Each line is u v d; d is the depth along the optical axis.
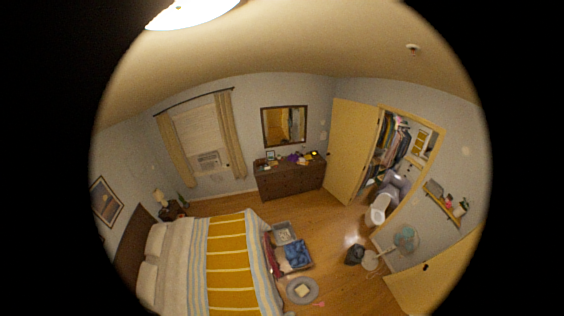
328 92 1.916
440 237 0.460
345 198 2.285
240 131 1.913
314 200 2.530
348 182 2.100
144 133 1.101
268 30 0.321
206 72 0.775
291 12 0.189
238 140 1.876
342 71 1.168
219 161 2.078
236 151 1.923
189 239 1.076
